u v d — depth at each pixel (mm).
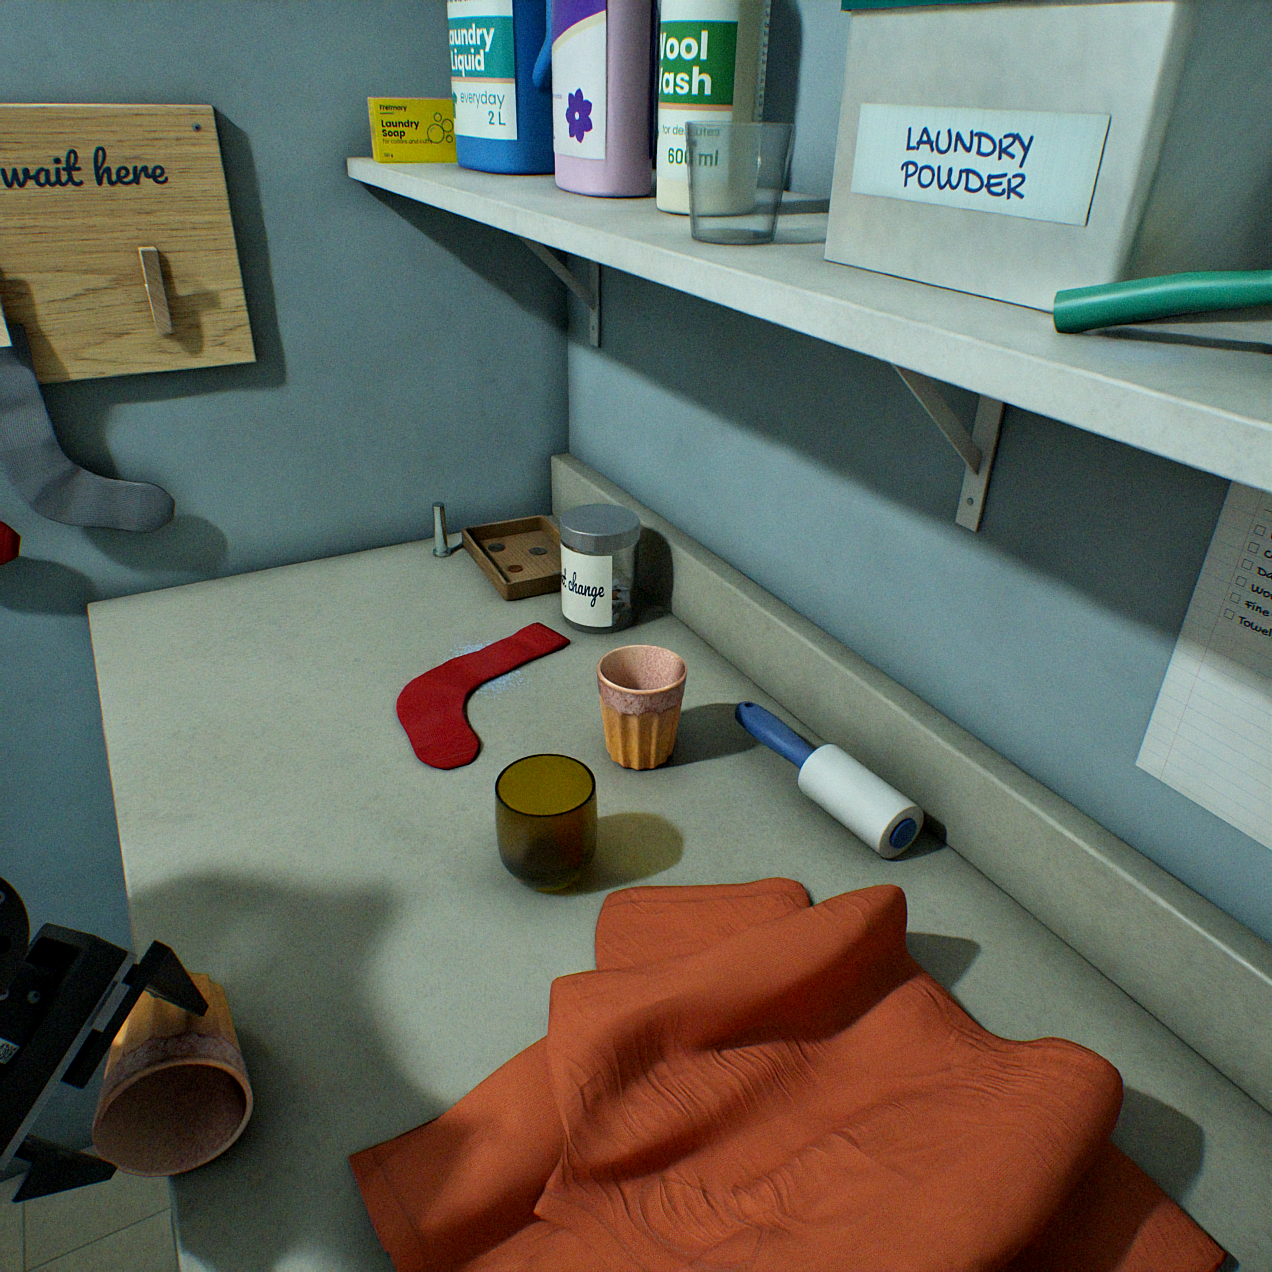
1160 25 353
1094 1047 648
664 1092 574
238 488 1184
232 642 1080
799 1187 527
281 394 1160
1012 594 735
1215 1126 600
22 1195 442
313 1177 561
